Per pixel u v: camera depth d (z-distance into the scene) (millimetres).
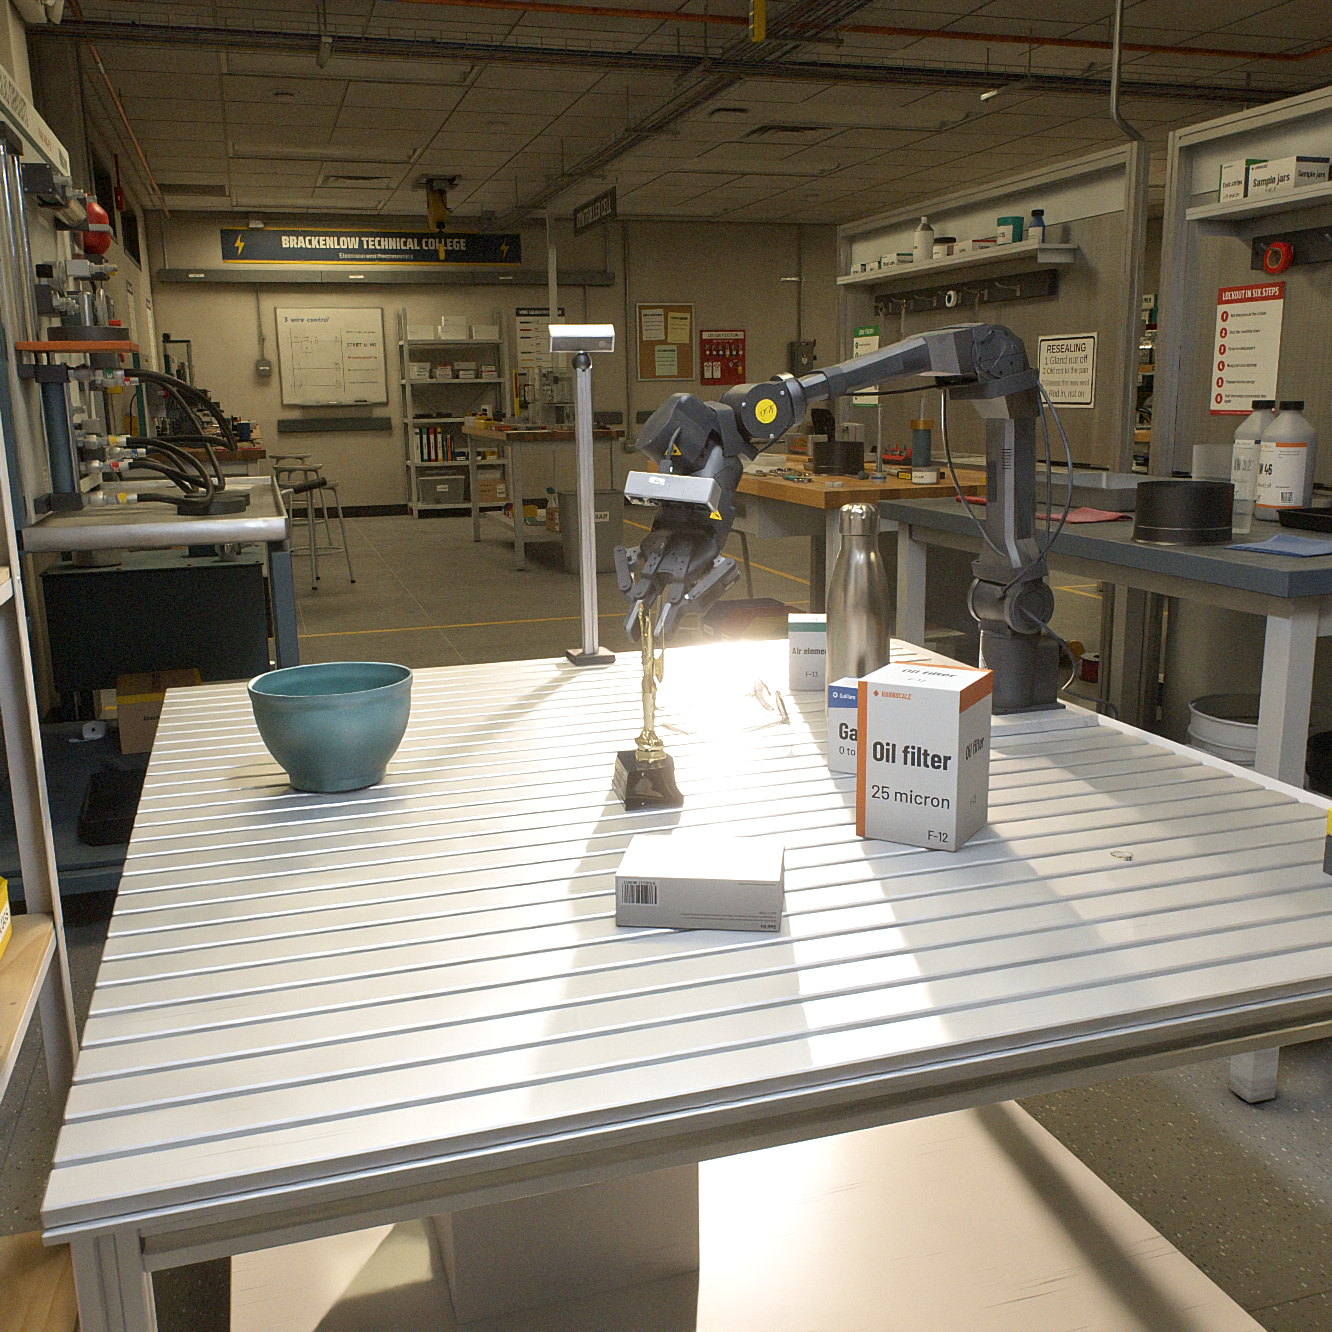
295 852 1135
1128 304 3342
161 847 1153
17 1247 1647
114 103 6440
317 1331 1292
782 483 3637
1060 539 2376
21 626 1506
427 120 7593
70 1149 693
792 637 1688
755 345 12880
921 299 4386
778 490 3642
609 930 961
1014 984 864
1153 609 3358
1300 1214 1813
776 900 947
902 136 8339
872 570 1405
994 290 3957
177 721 1596
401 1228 1449
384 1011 841
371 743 1279
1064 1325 1283
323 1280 1366
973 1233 1424
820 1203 1480
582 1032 811
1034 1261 1377
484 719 1581
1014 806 1225
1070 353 3654
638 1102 732
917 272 4283
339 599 7321
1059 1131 2023
